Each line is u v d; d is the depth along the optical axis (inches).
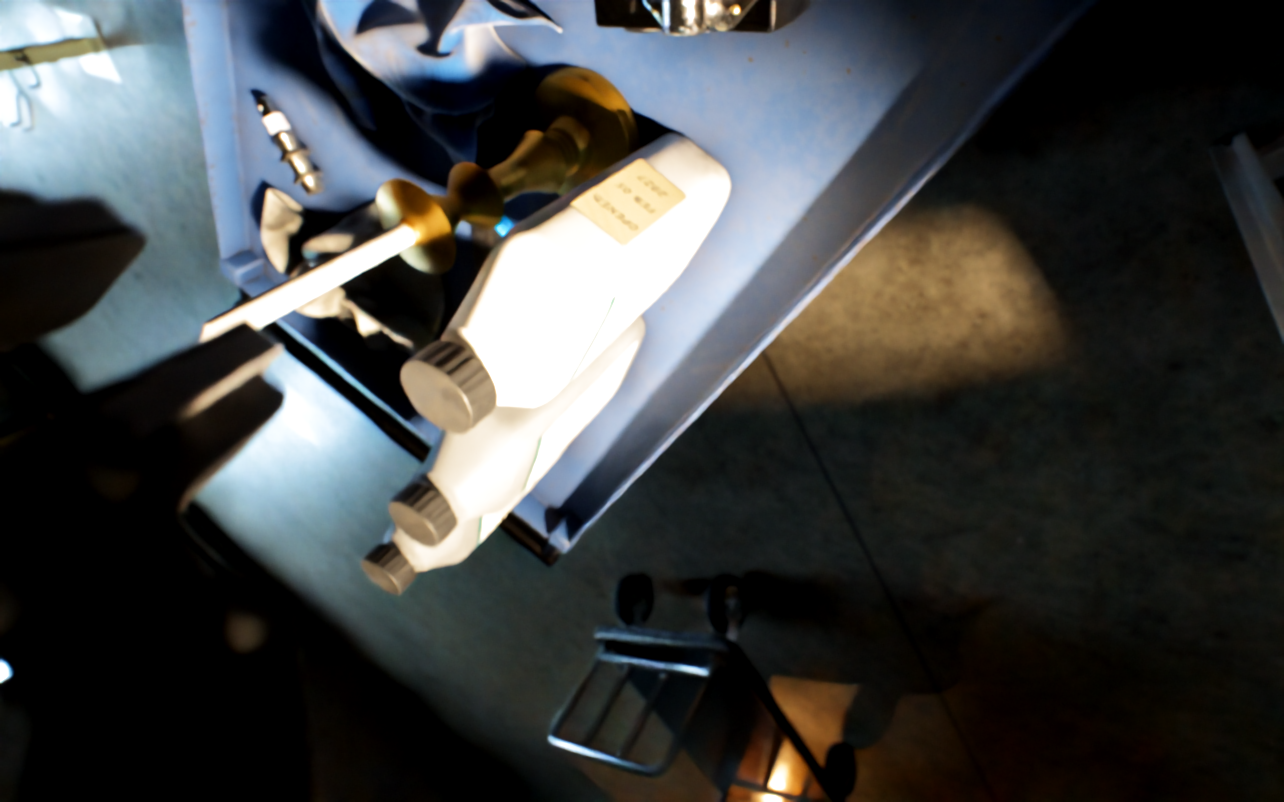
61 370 200.30
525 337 10.87
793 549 75.62
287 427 133.35
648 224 12.41
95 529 2.16
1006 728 76.47
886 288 50.11
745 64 13.38
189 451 2.93
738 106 13.98
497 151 18.07
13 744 187.68
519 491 17.48
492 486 15.44
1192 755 64.36
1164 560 52.65
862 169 13.51
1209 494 47.52
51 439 2.24
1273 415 42.27
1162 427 46.24
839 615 79.09
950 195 43.76
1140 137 36.92
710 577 88.32
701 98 14.28
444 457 15.04
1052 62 36.81
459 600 146.86
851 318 53.22
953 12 11.17
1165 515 50.22
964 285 47.00
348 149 21.11
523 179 14.18
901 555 67.35
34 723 2.27
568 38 14.96
